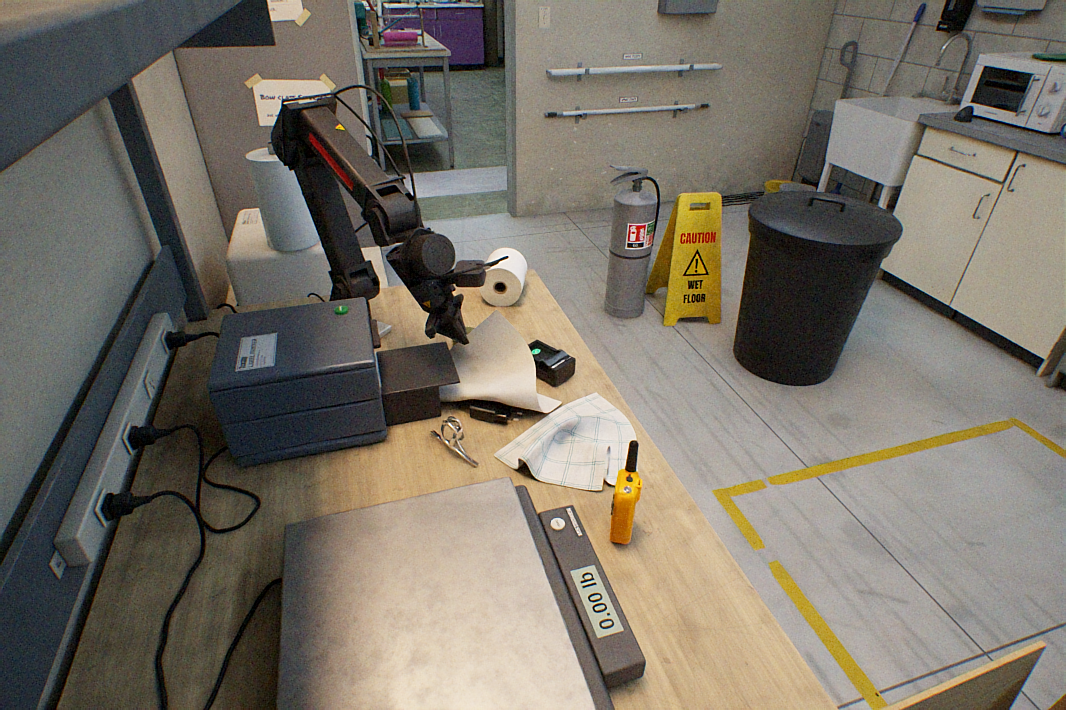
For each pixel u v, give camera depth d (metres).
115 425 0.754
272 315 0.947
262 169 1.248
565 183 4.165
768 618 0.693
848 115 3.352
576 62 3.753
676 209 2.852
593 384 1.065
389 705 0.552
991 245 2.743
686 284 2.914
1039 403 2.493
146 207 1.161
